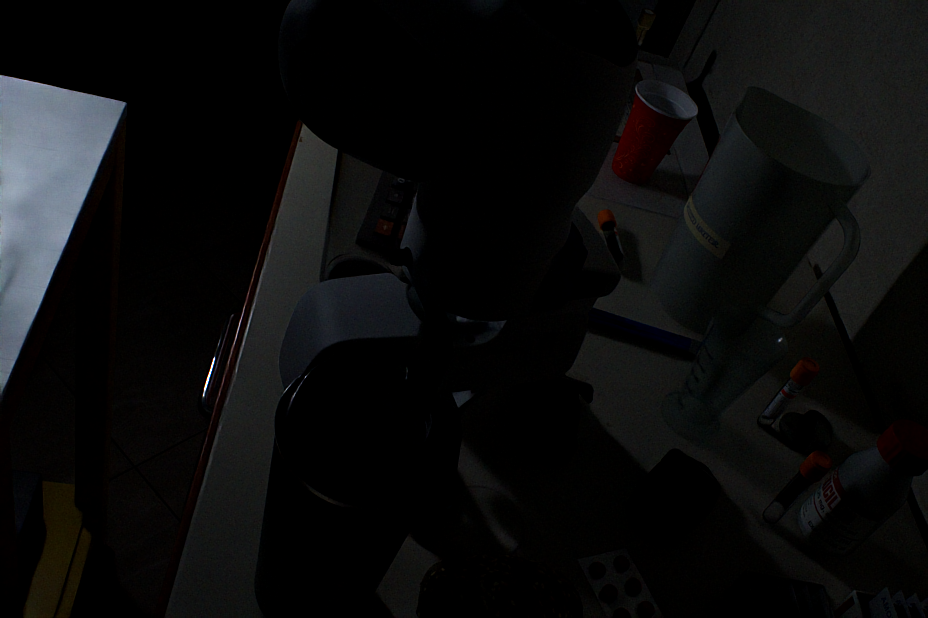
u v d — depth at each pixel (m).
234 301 1.952
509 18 0.401
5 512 0.692
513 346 0.587
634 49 0.427
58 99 0.865
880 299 0.890
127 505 1.545
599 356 0.783
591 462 0.693
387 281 0.548
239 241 2.090
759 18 1.302
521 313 0.517
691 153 1.226
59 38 2.453
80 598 1.411
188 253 2.015
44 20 2.493
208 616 0.523
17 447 1.562
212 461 0.596
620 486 0.684
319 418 0.438
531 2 0.400
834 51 1.079
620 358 0.789
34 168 0.788
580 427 0.716
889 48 0.970
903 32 0.951
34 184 0.774
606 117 0.426
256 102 2.509
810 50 1.136
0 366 0.636
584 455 0.696
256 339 0.682
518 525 0.631
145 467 1.606
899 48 0.952
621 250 0.883
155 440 1.651
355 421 0.434
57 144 0.819
